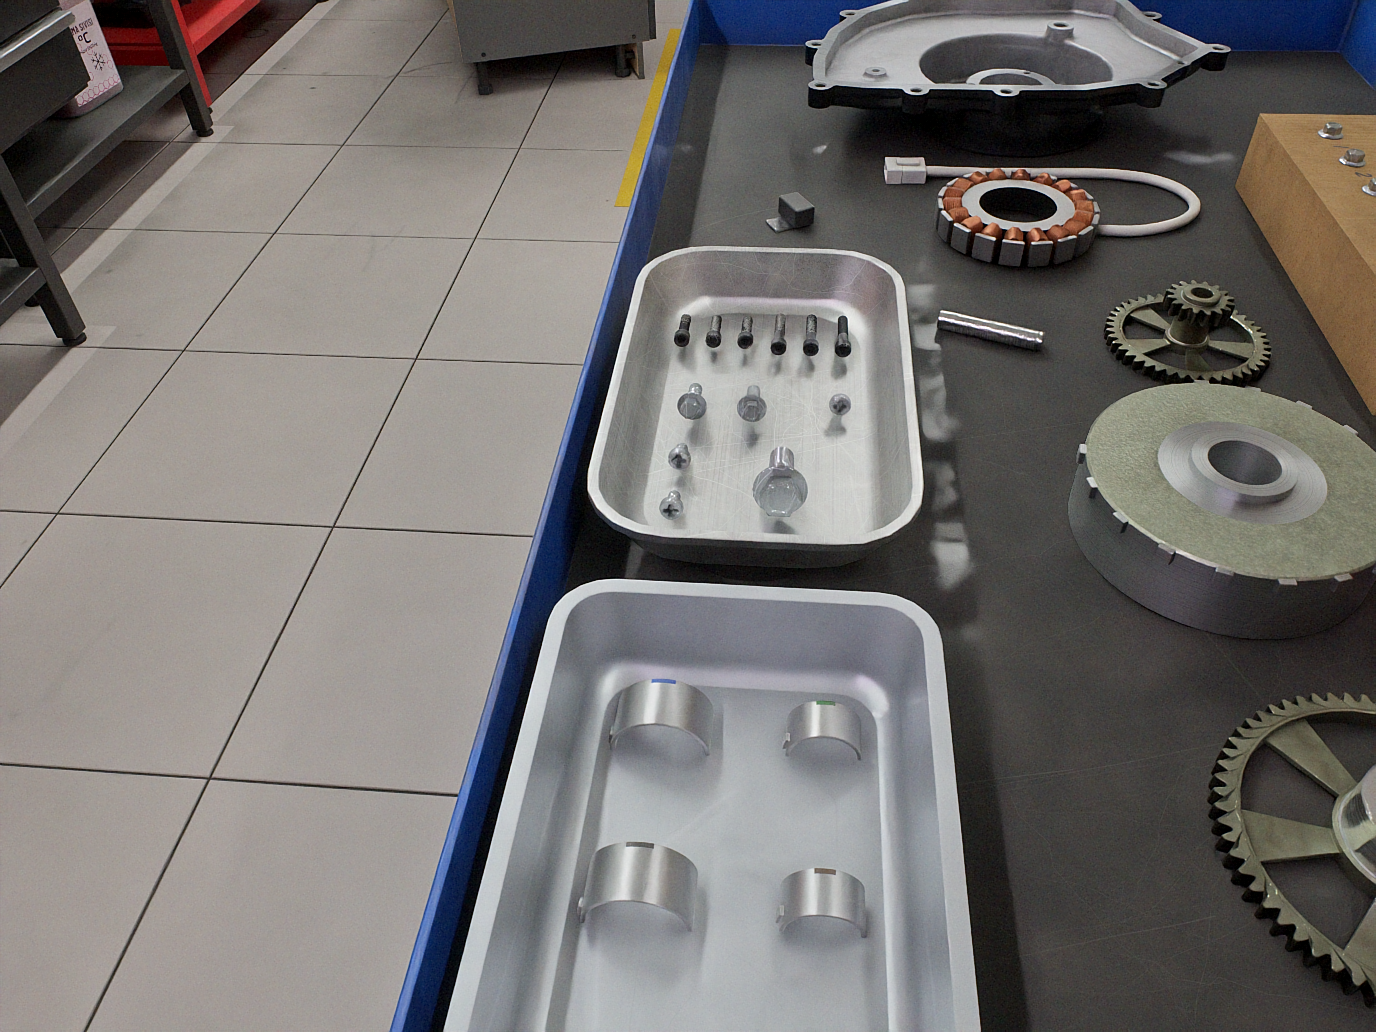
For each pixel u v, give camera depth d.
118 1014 1.098
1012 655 0.382
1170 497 0.393
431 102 2.822
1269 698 0.366
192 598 1.525
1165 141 0.689
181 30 2.648
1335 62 0.780
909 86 0.647
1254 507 0.388
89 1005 1.105
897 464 0.416
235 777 1.304
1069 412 0.484
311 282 2.159
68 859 1.228
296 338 2.011
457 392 1.874
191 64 2.594
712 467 0.441
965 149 0.683
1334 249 0.518
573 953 0.305
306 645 1.456
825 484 0.432
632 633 0.371
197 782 1.299
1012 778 0.345
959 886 0.281
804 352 0.491
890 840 0.328
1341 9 0.776
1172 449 0.413
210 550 1.596
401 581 1.541
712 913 0.313
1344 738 0.354
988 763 0.349
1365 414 0.479
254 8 3.409
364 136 2.673
